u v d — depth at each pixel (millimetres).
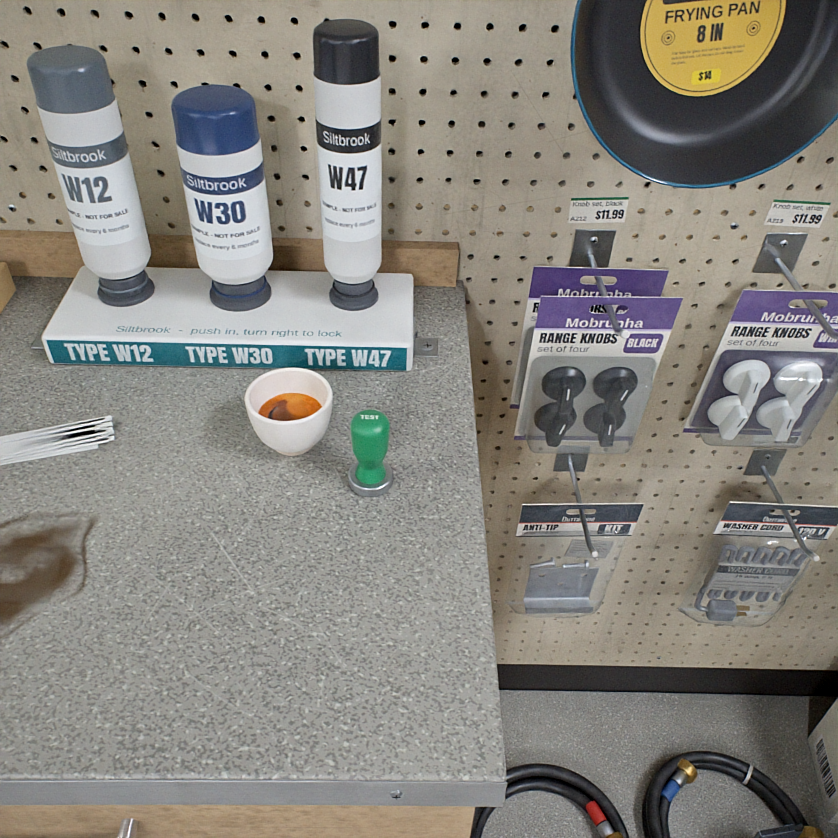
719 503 1000
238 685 455
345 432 612
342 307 680
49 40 634
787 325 726
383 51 639
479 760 427
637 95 570
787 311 713
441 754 429
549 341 719
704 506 1004
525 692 1298
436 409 635
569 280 731
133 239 642
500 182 713
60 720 438
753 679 1279
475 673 464
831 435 922
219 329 656
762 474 963
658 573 1097
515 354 842
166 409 626
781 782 1205
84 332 648
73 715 440
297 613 491
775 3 539
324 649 473
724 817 1164
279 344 648
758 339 739
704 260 767
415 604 498
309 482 573
